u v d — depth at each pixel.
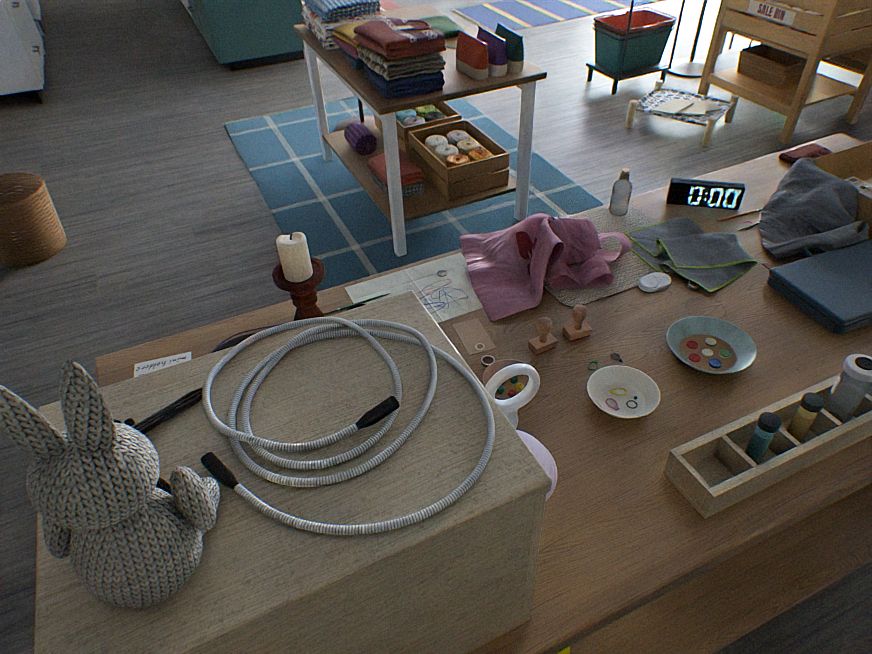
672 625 1.387
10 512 1.910
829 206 1.270
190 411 0.625
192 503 0.460
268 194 3.303
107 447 0.398
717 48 3.797
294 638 0.519
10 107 4.251
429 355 0.659
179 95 4.367
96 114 4.145
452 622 0.640
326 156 3.547
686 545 0.796
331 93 4.338
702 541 0.800
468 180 2.871
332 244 2.936
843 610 1.627
